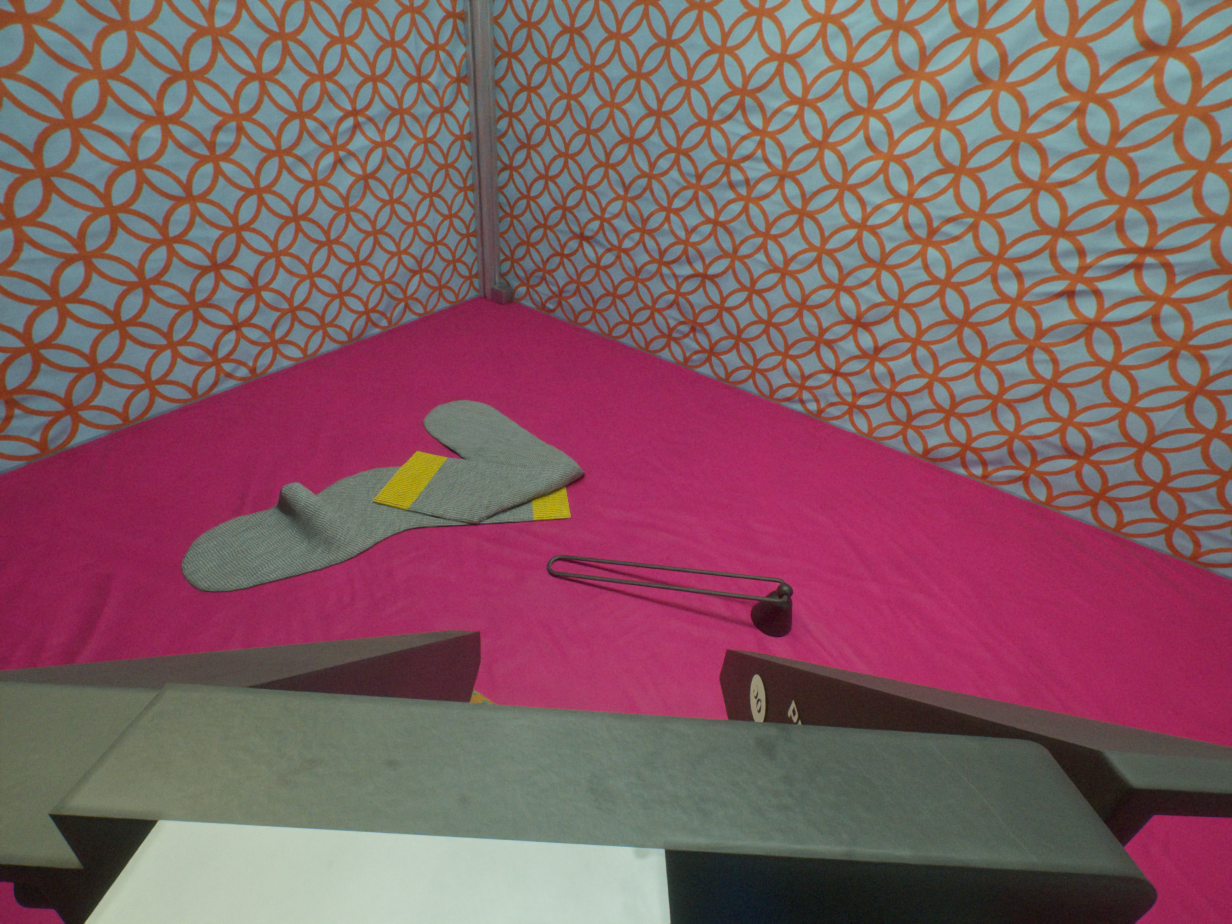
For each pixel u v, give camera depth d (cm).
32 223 47.9
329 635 43.3
